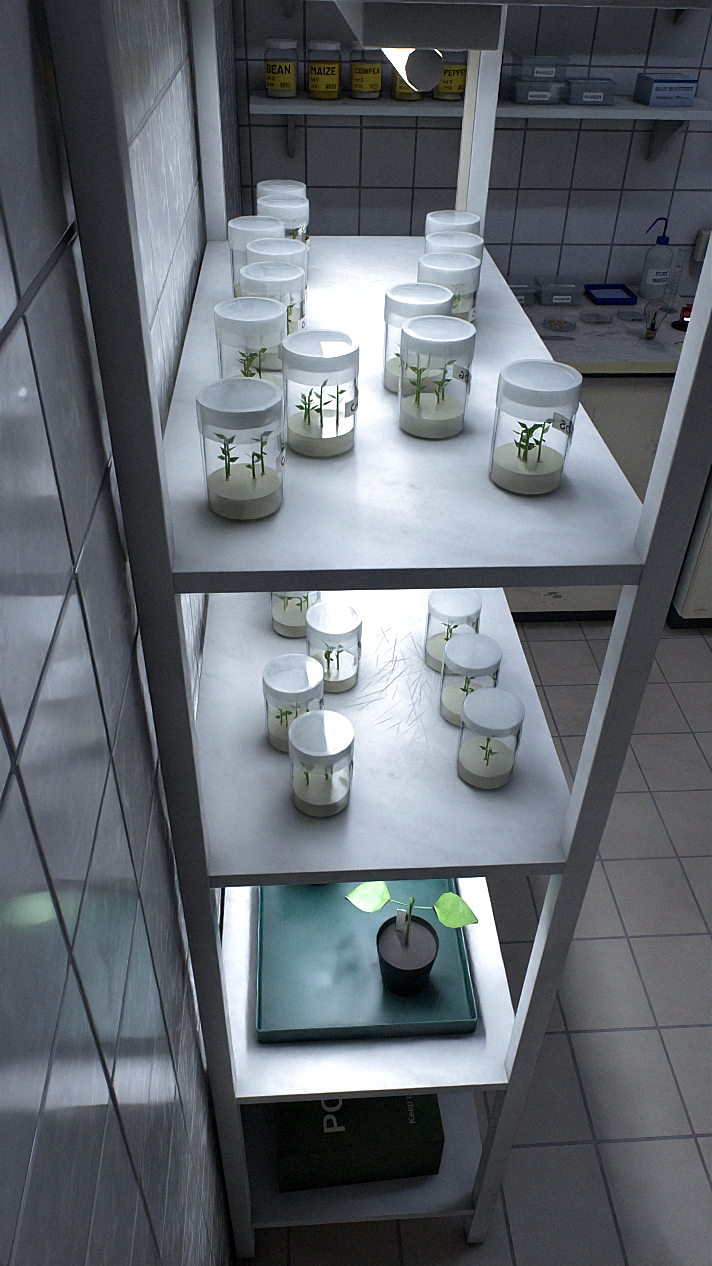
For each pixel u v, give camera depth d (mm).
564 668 2733
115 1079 600
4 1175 376
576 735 2510
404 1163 1454
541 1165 1640
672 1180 1625
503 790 989
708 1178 1630
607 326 2478
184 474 789
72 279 530
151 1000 748
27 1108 410
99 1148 551
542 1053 1802
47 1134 440
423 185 2560
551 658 2768
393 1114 1443
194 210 1236
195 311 1111
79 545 532
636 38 2374
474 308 992
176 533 714
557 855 922
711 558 2650
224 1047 1092
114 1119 597
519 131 2491
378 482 786
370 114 2230
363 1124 1430
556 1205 1589
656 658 2780
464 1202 1464
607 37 2369
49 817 457
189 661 1068
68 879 492
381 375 969
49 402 473
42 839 444
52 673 468
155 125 882
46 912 447
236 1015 1263
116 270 537
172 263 999
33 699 438
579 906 960
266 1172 1492
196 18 1185
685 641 2849
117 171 504
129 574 690
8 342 406
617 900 2088
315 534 717
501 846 929
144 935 721
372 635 1197
